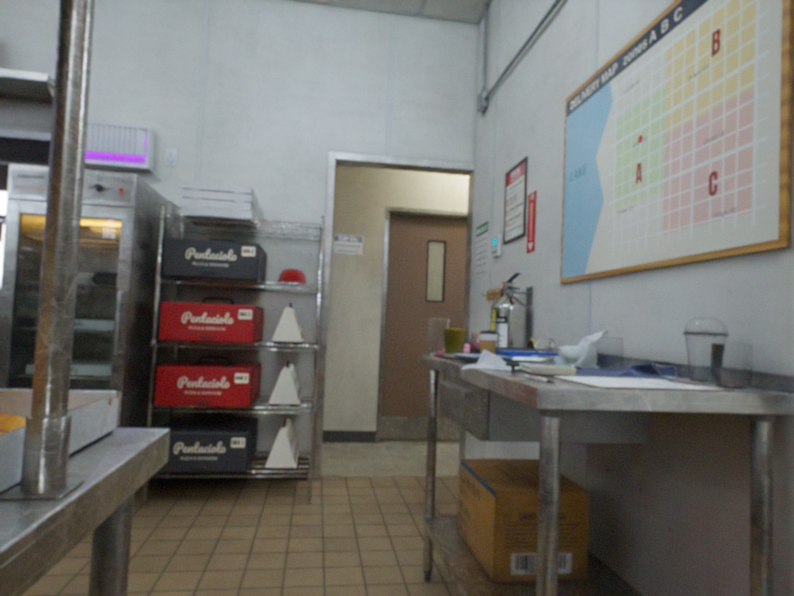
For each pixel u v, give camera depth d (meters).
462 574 1.683
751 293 1.309
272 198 3.552
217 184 3.070
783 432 1.204
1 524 0.367
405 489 3.368
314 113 3.615
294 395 3.042
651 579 1.635
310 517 2.818
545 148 2.563
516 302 2.588
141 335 2.929
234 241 3.275
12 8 3.371
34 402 0.429
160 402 2.909
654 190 1.687
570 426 1.463
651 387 1.129
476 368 1.514
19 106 3.353
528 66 2.834
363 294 4.717
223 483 3.343
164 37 3.495
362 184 4.755
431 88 3.740
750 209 1.309
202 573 2.158
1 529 0.358
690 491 1.485
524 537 1.660
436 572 2.247
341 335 4.674
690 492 1.485
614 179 1.920
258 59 3.576
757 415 1.170
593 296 2.050
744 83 1.349
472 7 3.622
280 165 3.568
